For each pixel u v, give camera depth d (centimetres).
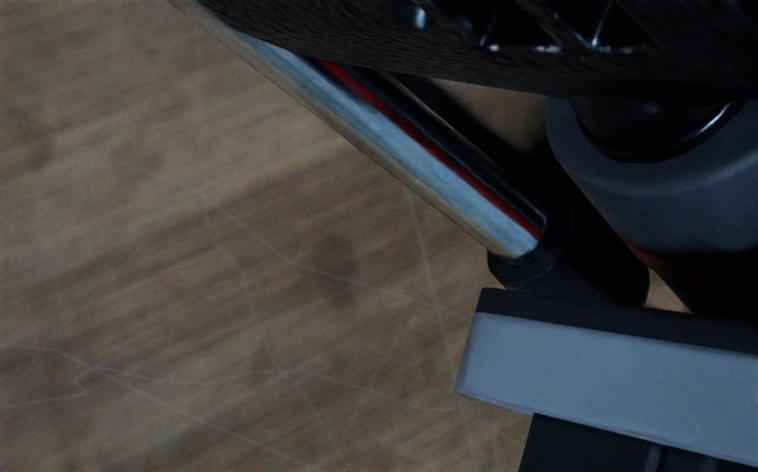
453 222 12.1
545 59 6.3
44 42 10.4
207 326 11.6
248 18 8.3
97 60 10.6
